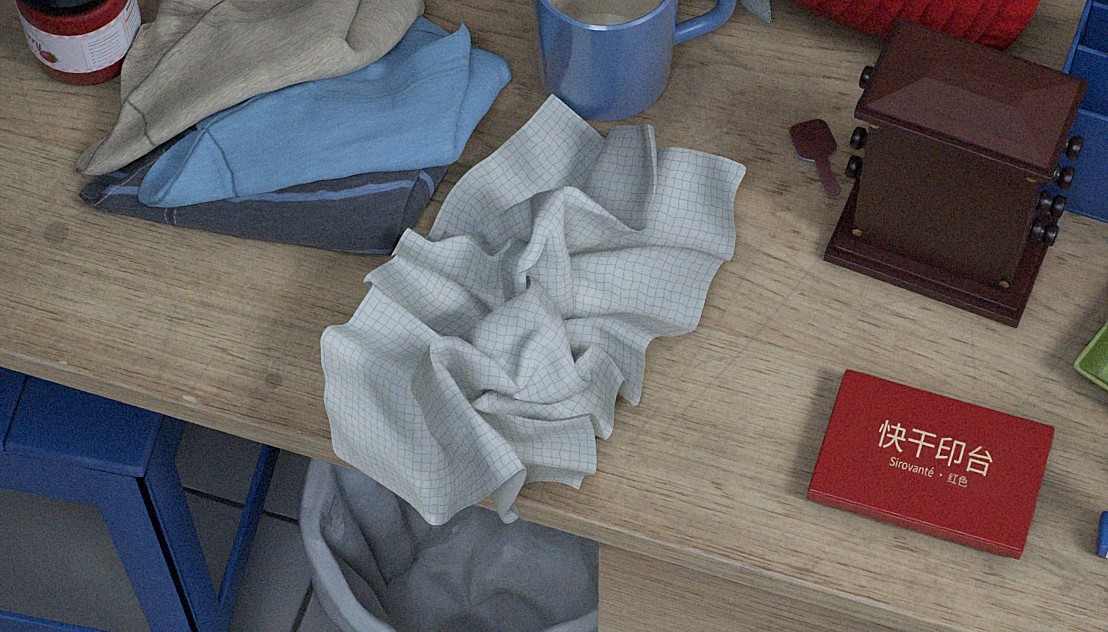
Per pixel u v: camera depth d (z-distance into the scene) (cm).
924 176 140.2
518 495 141.6
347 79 149.1
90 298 147.2
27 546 222.5
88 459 176.1
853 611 140.1
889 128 136.4
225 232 148.4
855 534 140.7
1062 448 143.2
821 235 149.5
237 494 225.0
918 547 140.3
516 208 146.6
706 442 143.2
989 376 145.2
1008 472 140.7
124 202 148.5
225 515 224.0
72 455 176.2
